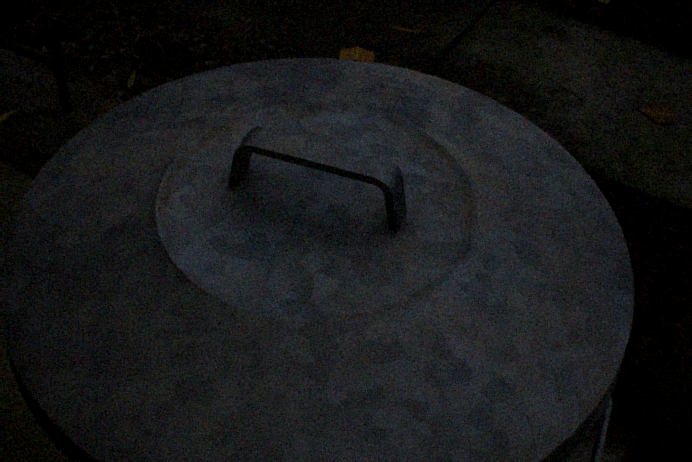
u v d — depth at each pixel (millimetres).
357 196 699
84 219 702
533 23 1976
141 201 702
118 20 1915
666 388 961
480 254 678
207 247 664
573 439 631
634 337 1399
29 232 706
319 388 603
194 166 724
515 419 610
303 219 679
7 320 656
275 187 701
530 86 1818
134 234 679
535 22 1980
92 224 696
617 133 1732
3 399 1262
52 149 1626
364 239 671
